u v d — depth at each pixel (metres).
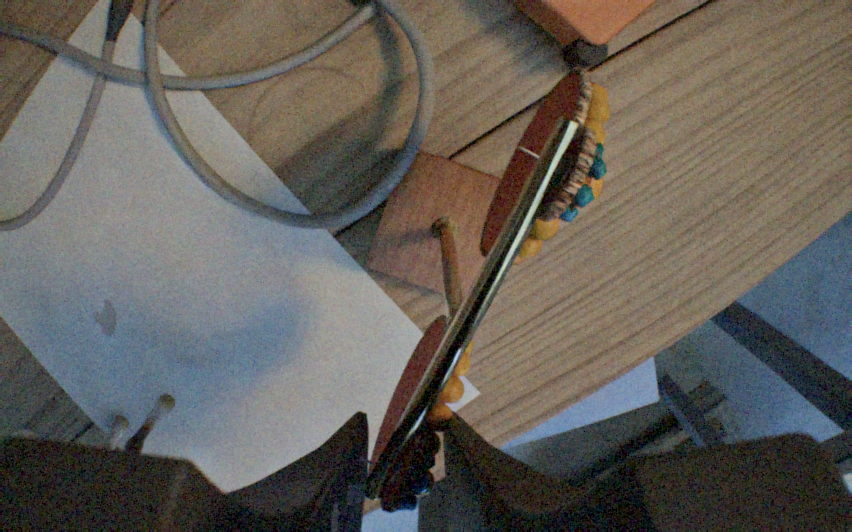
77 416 0.283
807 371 0.426
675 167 0.232
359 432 0.119
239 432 0.281
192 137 0.229
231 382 0.270
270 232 0.244
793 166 0.229
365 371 0.267
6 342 0.268
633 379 0.871
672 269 0.249
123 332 0.262
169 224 0.243
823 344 1.201
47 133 0.226
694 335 1.191
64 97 0.220
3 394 0.281
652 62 0.217
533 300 0.255
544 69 0.220
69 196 0.237
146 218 0.242
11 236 0.244
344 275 0.250
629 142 0.229
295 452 0.284
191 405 0.276
